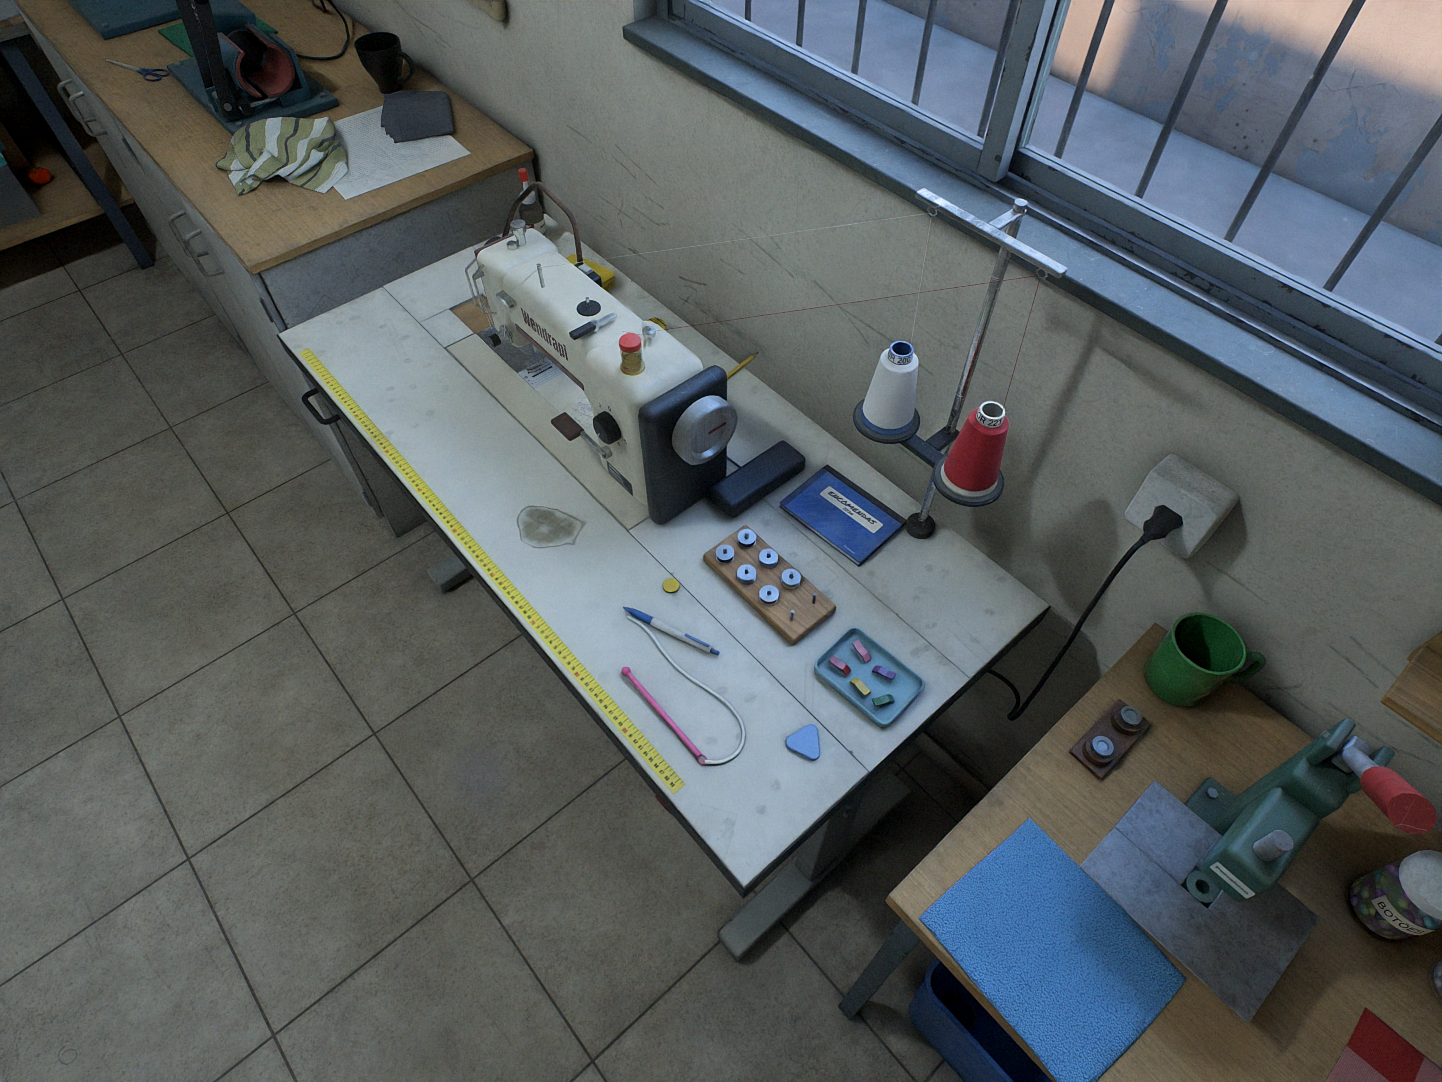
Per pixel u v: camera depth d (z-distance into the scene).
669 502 1.174
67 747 1.806
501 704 1.870
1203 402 0.884
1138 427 0.962
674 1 1.240
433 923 1.603
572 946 1.580
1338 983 0.830
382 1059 1.472
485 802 1.740
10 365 2.510
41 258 2.818
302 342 1.441
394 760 1.793
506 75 1.641
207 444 2.326
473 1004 1.523
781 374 1.465
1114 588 1.127
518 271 1.187
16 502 2.202
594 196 1.631
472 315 1.492
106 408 2.406
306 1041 1.487
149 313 2.653
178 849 1.682
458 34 1.701
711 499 1.229
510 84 1.648
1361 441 0.760
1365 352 0.814
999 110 0.936
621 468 1.199
